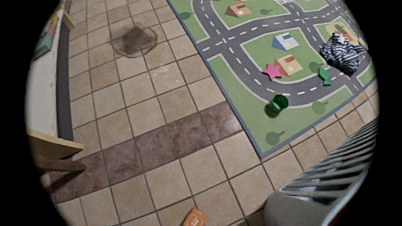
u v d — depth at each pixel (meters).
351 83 0.505
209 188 0.398
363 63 0.542
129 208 0.377
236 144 0.437
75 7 0.677
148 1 0.663
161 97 0.490
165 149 0.433
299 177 0.384
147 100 0.486
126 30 0.597
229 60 0.534
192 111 0.473
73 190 0.388
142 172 0.412
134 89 0.500
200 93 0.494
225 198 0.388
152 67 0.530
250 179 0.404
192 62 0.537
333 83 0.503
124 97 0.491
